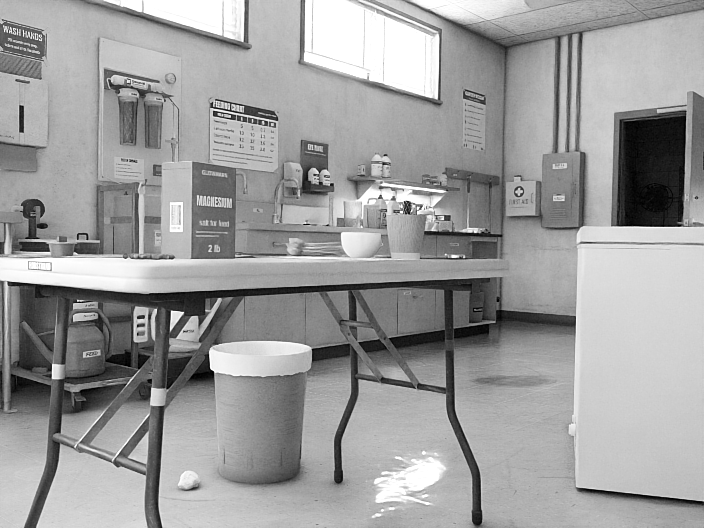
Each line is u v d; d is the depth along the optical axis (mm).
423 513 2059
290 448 2331
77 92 4015
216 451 2642
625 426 2223
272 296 4322
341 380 4079
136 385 1498
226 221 1463
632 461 2219
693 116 5614
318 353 4780
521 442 2831
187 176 1383
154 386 1245
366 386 3915
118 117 4190
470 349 5413
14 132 3640
